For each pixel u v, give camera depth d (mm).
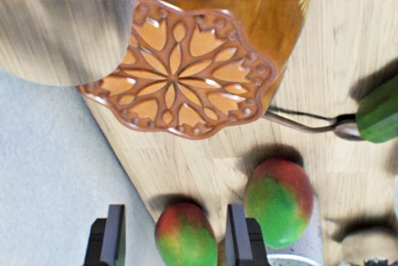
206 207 719
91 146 585
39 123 480
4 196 424
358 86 503
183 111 444
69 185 532
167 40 383
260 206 565
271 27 385
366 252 692
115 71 411
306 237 618
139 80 420
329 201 680
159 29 372
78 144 554
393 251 691
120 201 662
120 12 228
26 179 456
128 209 688
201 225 679
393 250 692
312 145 585
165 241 670
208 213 733
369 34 450
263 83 411
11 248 431
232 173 645
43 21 234
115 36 238
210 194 690
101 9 226
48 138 494
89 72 259
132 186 704
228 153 611
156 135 593
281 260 692
